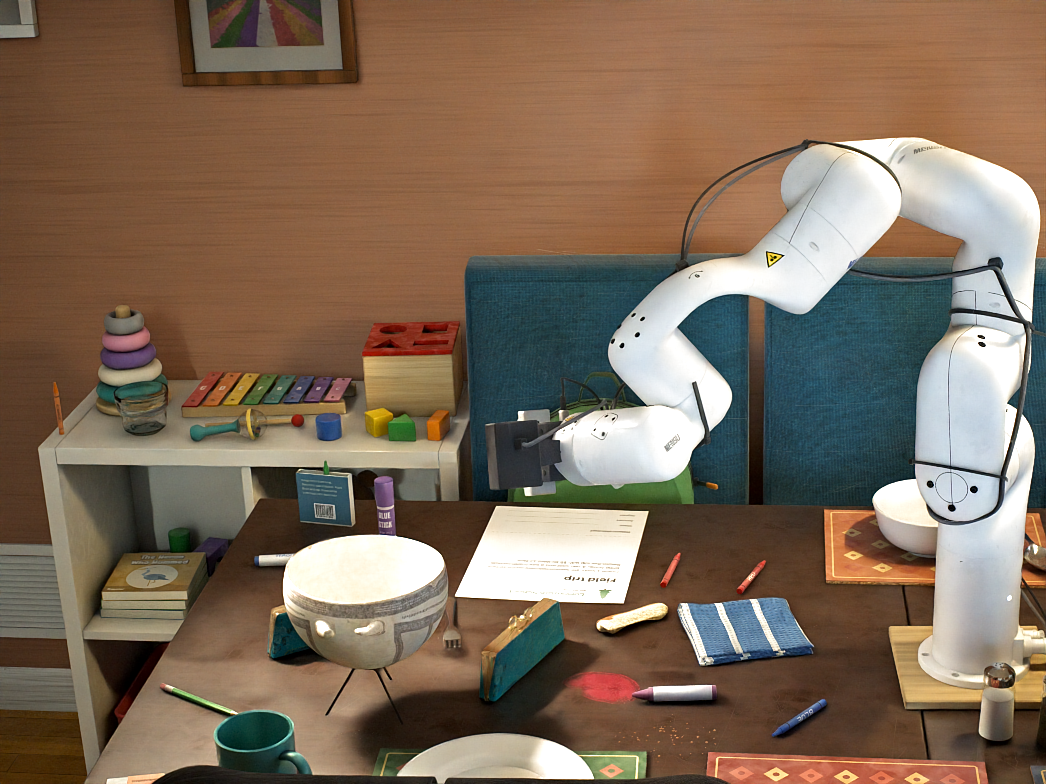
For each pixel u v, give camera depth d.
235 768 1.822
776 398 2.783
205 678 2.144
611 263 2.805
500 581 2.349
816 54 2.930
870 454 2.769
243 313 3.216
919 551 2.319
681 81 2.973
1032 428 2.733
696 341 2.780
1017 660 2.046
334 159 3.094
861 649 2.144
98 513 3.177
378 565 2.109
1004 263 1.863
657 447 1.750
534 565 2.389
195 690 2.119
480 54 2.998
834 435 2.770
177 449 2.951
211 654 2.199
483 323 2.819
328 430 2.949
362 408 3.087
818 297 1.808
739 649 2.141
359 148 3.081
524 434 1.797
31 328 3.277
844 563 2.345
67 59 3.088
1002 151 2.949
